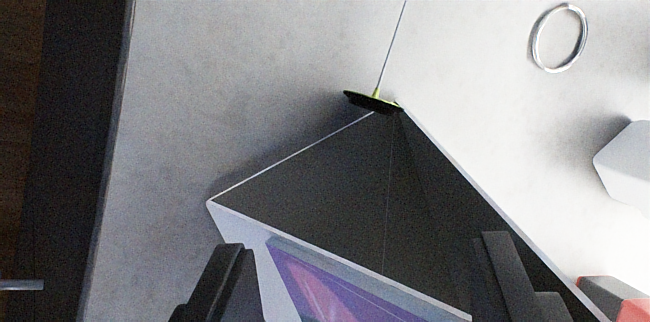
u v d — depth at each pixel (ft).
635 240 1.264
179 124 0.811
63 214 1.355
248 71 0.828
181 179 0.835
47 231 1.669
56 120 1.816
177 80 0.793
